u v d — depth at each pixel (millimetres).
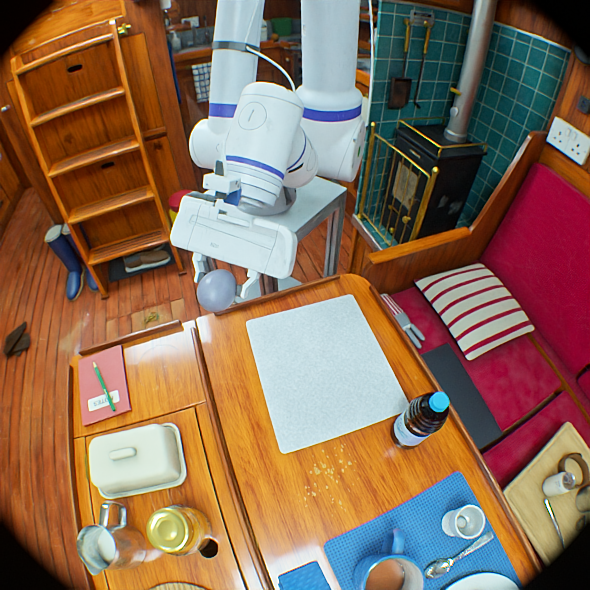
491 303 909
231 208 918
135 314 1576
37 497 946
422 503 422
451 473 452
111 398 531
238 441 499
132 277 1746
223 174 373
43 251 1934
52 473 1027
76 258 1680
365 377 568
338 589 347
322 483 454
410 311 1021
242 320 658
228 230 459
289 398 545
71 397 529
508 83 906
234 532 404
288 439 498
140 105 1332
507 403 802
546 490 553
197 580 352
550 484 545
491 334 860
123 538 337
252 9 436
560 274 818
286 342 619
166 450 437
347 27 491
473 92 809
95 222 1680
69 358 1396
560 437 650
